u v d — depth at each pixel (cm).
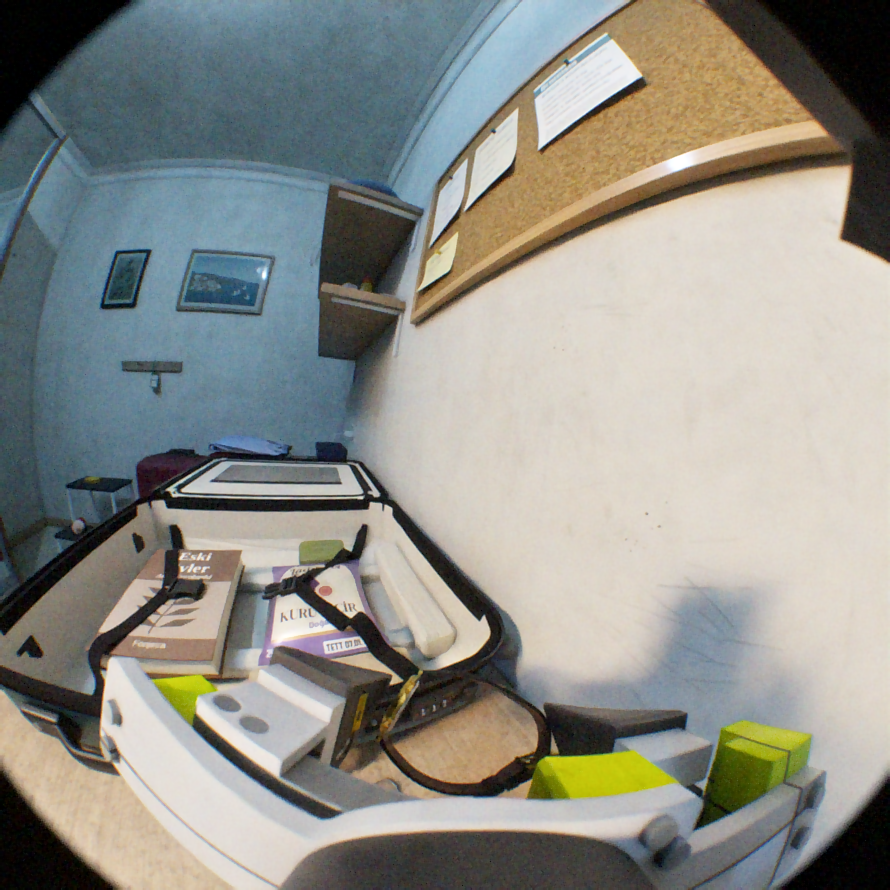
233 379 122.8
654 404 12.9
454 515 33.9
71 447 58.8
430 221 44.5
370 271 87.3
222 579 22.1
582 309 17.4
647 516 13.0
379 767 10.7
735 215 5.7
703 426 10.2
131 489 83.4
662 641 10.3
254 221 102.1
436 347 41.0
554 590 18.9
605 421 16.2
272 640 17.7
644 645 11.3
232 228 95.9
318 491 48.4
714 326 9.0
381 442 69.2
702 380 10.1
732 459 8.7
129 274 64.0
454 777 10.5
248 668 14.9
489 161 25.4
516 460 24.2
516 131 19.3
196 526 30.1
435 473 39.3
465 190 31.9
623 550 14.2
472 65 31.0
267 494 41.2
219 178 75.8
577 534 17.7
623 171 10.3
